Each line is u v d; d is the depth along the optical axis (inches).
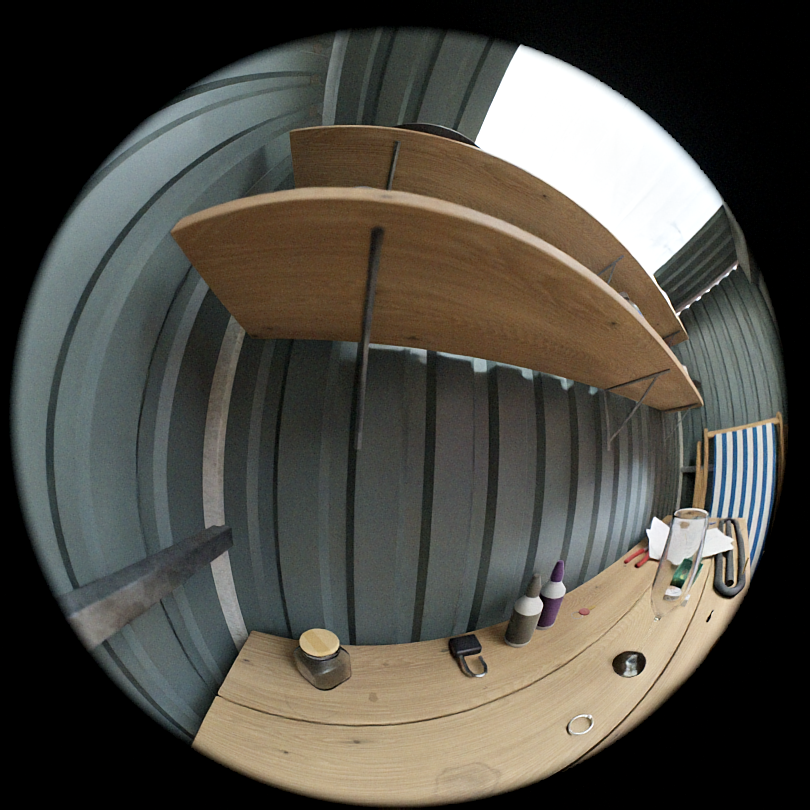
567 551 11.98
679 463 19.65
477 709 3.19
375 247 4.69
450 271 5.72
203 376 7.87
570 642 5.58
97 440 2.15
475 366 12.96
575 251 11.30
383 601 9.57
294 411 10.38
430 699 4.22
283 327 9.03
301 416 10.41
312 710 2.94
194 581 5.50
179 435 6.38
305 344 10.94
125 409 3.39
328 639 6.02
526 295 6.16
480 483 11.94
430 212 3.73
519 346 9.83
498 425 12.17
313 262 5.36
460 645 7.53
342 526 10.38
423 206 3.62
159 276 3.62
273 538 9.60
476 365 12.98
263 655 5.43
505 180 7.56
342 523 10.41
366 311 6.30
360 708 3.58
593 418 14.55
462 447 11.56
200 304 6.54
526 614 7.27
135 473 3.73
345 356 11.70
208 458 8.64
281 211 3.37
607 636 4.44
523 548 11.82
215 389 9.19
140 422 4.37
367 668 6.28
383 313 8.23
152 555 3.49
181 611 3.97
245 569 8.52
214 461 8.69
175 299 5.17
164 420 5.56
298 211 3.49
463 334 9.44
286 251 4.75
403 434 11.25
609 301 4.99
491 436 12.34
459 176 8.07
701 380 14.92
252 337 9.68
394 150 6.49
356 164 7.48
